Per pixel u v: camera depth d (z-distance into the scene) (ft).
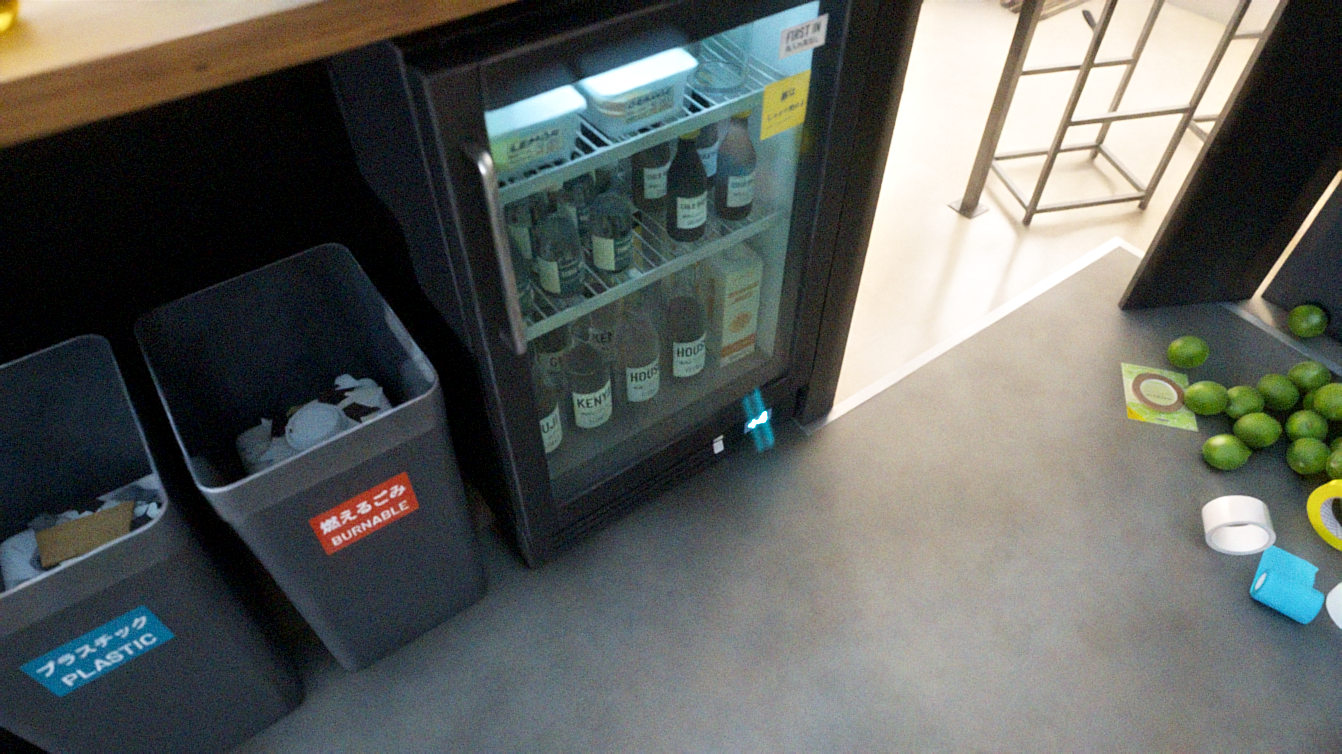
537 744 3.874
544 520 4.027
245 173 4.193
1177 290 5.746
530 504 3.873
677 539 4.606
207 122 3.943
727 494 4.805
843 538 4.609
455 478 3.595
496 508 4.455
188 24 1.943
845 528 4.652
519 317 2.877
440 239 2.928
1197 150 7.173
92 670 3.015
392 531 3.541
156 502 3.641
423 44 2.427
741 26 2.870
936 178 6.901
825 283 4.226
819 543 4.588
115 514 3.573
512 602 4.354
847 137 3.597
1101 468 4.925
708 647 4.189
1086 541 4.594
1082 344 5.611
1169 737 3.892
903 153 7.148
